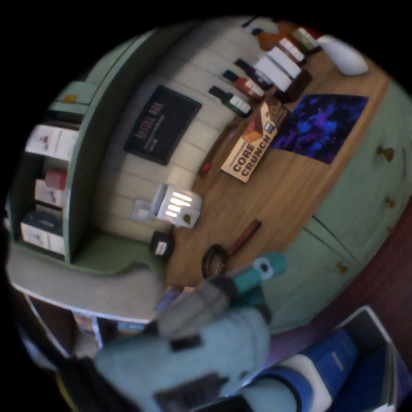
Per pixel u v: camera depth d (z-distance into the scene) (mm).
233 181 338
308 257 305
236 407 203
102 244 474
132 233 586
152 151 427
